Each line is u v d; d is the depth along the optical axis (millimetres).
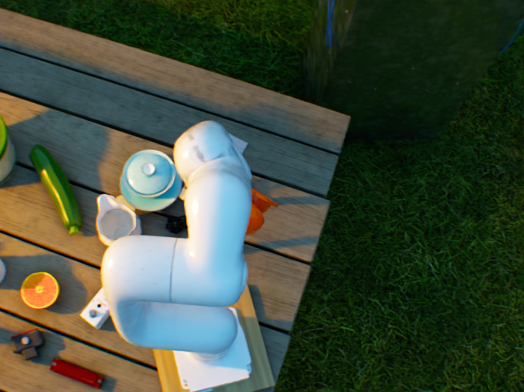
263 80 2226
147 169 1211
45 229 1236
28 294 1156
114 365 1153
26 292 1157
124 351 1164
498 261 2073
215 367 1085
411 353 1927
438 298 2012
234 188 734
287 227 1280
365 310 1967
